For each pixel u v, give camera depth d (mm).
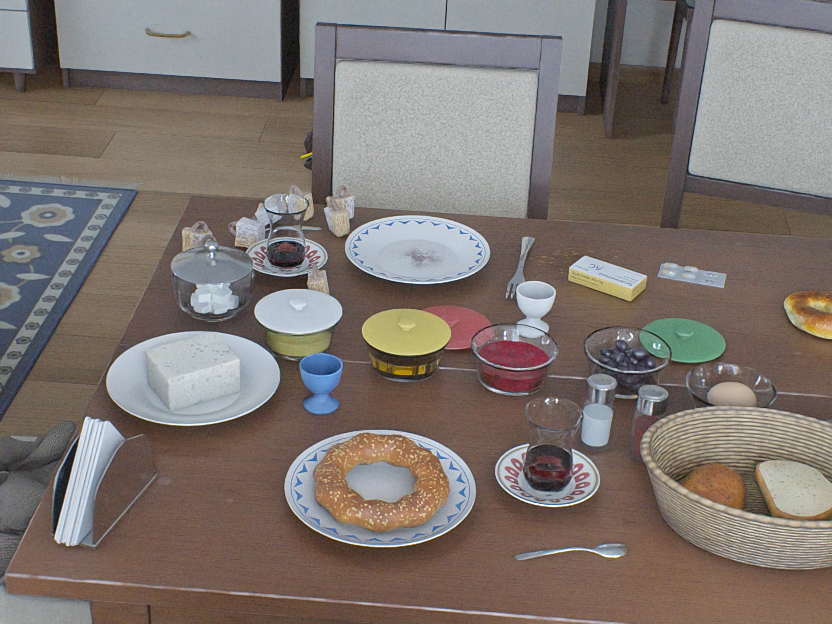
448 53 2248
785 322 1850
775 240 2057
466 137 2288
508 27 4315
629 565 1414
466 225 2058
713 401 1622
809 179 2559
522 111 2267
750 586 1394
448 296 1874
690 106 2586
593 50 4692
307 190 3906
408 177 2318
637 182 4042
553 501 1476
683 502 1409
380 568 1395
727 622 1348
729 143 2581
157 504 1468
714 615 1356
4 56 4322
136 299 3349
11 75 4562
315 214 2069
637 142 4294
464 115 2274
